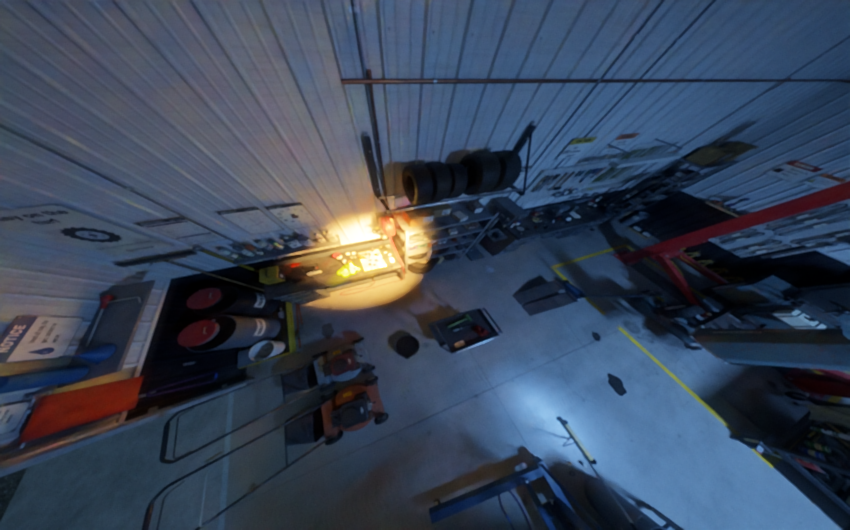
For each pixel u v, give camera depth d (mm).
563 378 2407
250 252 1779
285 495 1708
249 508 1653
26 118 712
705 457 2021
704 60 1391
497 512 1715
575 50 1077
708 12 1102
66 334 1185
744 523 1755
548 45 1014
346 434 1977
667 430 2143
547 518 1620
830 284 2731
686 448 2057
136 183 1035
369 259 2437
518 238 2791
